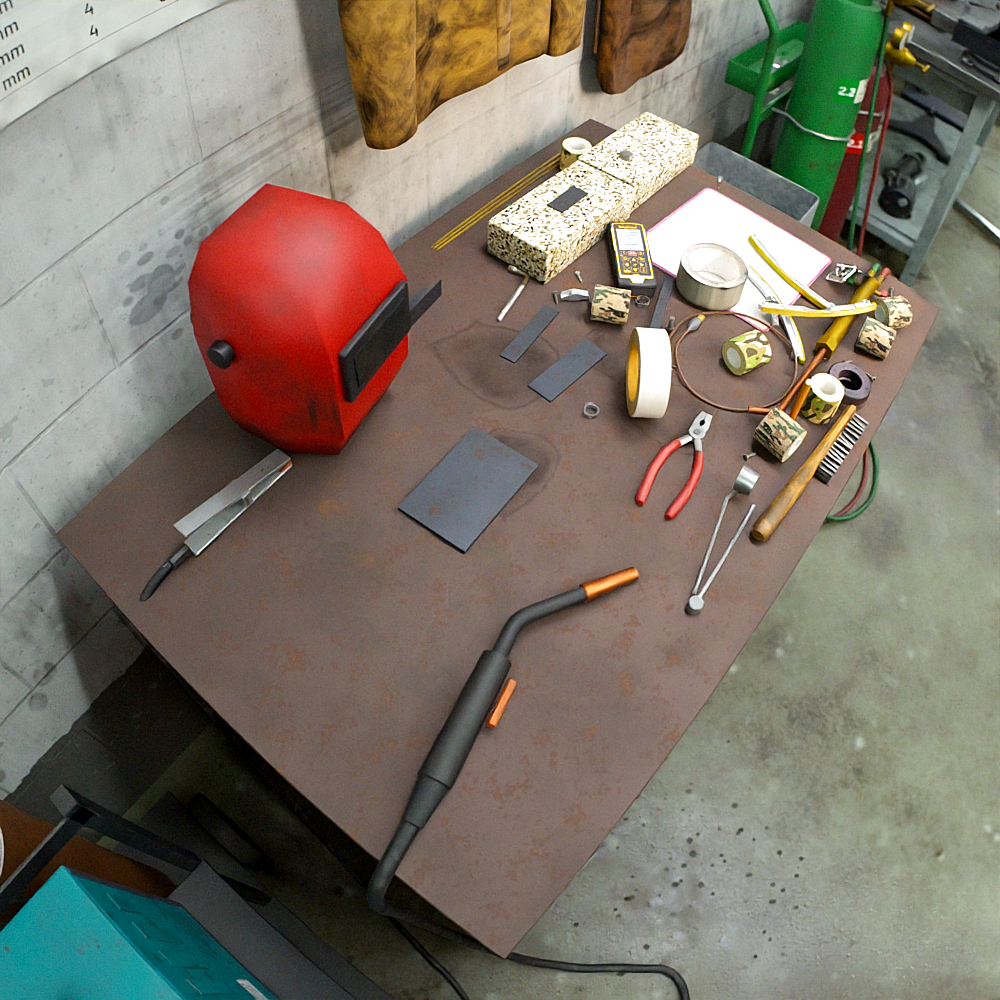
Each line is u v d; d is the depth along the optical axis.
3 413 0.835
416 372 1.100
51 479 0.964
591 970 1.460
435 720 0.852
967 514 2.092
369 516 0.981
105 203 0.799
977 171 3.118
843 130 1.765
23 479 0.918
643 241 1.219
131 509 0.973
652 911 1.545
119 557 0.936
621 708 0.866
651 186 1.306
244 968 0.995
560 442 1.047
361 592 0.928
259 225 0.816
